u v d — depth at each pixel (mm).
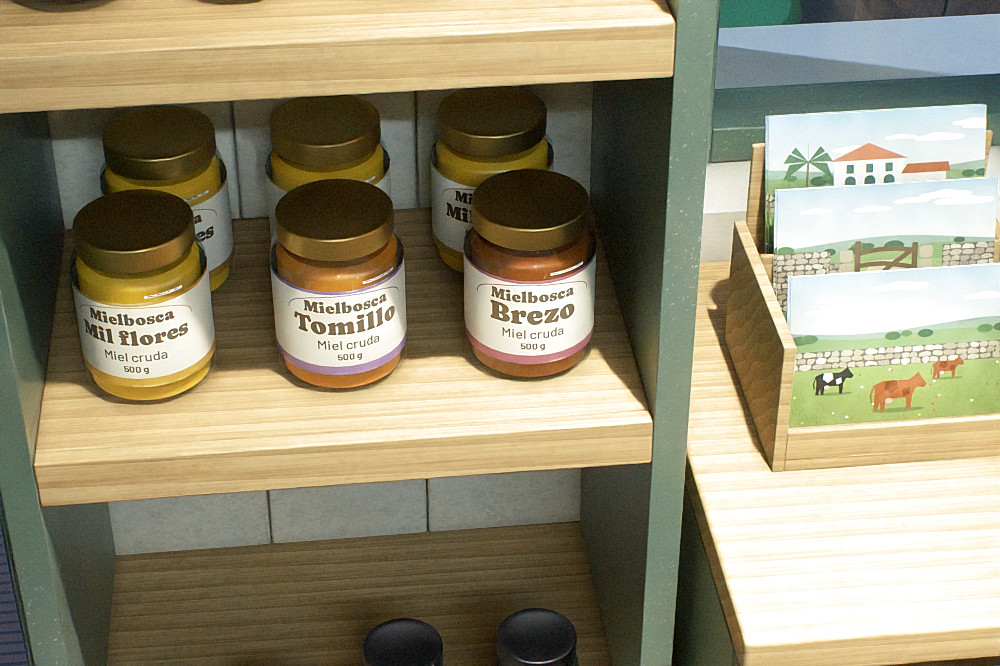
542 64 1033
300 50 1012
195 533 1540
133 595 1506
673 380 1167
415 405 1196
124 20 1029
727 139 1484
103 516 1480
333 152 1237
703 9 1025
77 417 1187
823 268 1280
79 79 1008
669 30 1030
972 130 1288
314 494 1531
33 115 1248
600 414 1189
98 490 1166
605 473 1411
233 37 1013
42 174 1271
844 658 1141
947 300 1255
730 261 1456
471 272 1187
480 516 1563
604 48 1032
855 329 1255
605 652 1454
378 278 1163
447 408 1194
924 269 1245
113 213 1167
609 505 1401
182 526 1534
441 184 1277
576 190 1187
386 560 1538
